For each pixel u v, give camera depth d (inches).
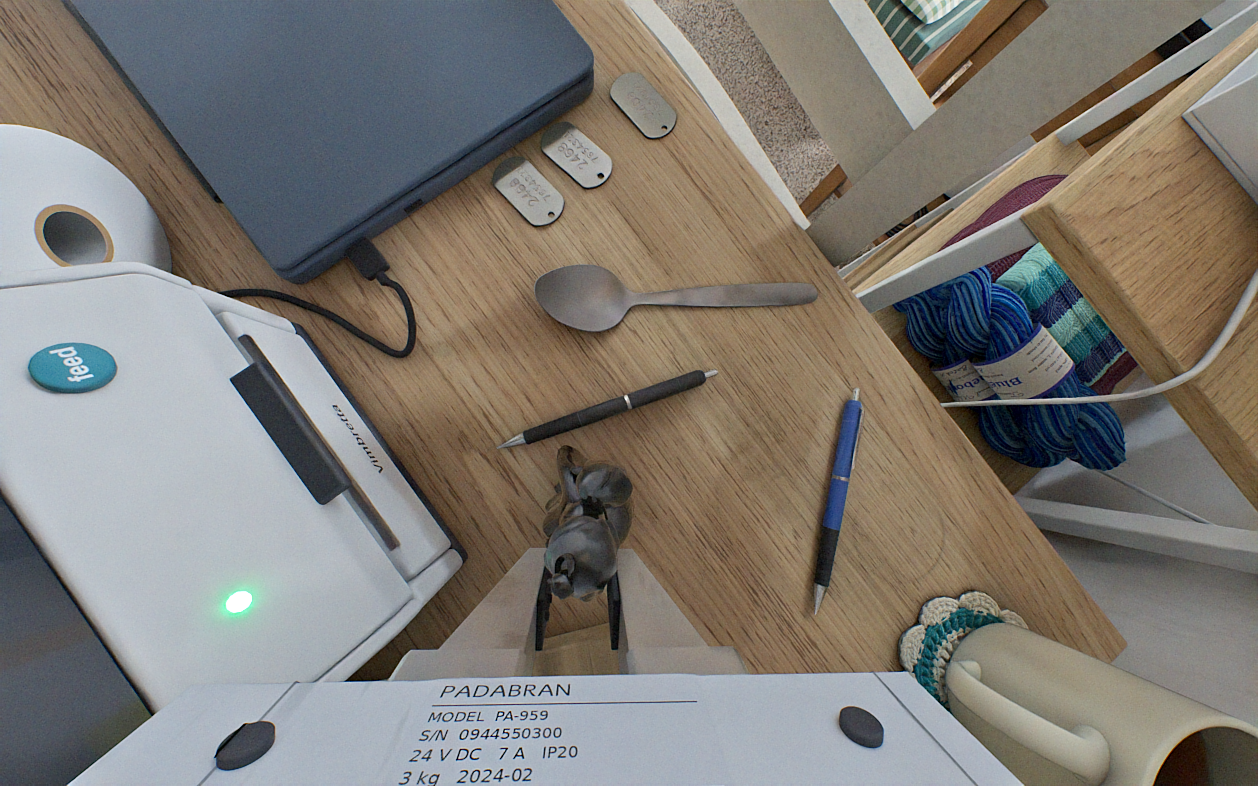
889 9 34.73
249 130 9.31
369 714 2.52
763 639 10.11
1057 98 6.50
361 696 2.65
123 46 9.26
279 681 5.04
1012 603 10.73
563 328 10.48
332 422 8.06
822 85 9.81
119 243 8.70
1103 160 9.57
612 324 10.41
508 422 10.13
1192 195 9.68
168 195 10.00
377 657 9.34
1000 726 7.45
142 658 4.52
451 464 9.91
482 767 2.21
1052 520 14.90
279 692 2.65
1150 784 6.49
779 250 11.20
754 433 10.62
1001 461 17.87
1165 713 6.95
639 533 10.12
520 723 2.49
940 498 10.86
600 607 9.86
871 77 8.74
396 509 8.03
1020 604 10.75
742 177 11.34
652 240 10.93
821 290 11.19
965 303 14.64
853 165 10.19
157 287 6.24
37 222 7.40
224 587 5.14
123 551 4.80
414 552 7.60
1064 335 16.05
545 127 11.00
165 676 4.56
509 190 10.63
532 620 4.24
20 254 7.18
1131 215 9.48
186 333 6.16
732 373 10.74
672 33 13.15
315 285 10.07
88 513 4.78
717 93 13.07
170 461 5.38
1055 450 15.31
